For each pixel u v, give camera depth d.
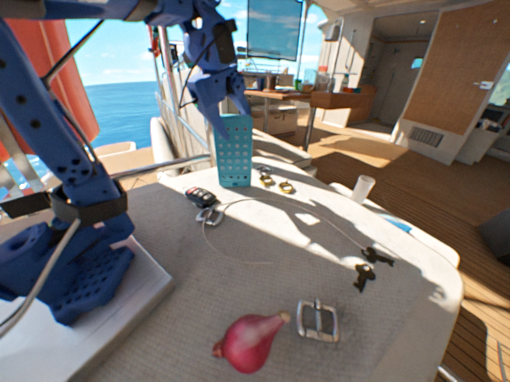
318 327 0.122
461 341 0.445
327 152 2.072
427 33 2.709
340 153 2.055
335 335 0.119
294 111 2.414
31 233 0.100
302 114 4.471
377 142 2.512
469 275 0.666
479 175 1.620
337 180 1.483
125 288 0.137
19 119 0.065
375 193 1.311
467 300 0.568
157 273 0.152
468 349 0.420
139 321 0.124
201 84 0.171
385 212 0.614
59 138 0.085
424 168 1.742
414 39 2.993
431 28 2.435
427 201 1.212
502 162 2.018
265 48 2.203
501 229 0.722
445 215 1.065
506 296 0.545
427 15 2.013
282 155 0.819
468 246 0.818
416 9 1.766
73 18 0.092
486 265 0.694
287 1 2.011
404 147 2.358
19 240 0.094
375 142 2.508
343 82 1.288
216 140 0.262
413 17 2.192
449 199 1.231
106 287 0.123
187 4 0.118
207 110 0.193
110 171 2.999
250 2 1.841
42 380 0.070
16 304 0.100
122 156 3.620
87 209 0.112
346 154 2.031
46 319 0.099
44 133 0.078
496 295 0.556
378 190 1.349
